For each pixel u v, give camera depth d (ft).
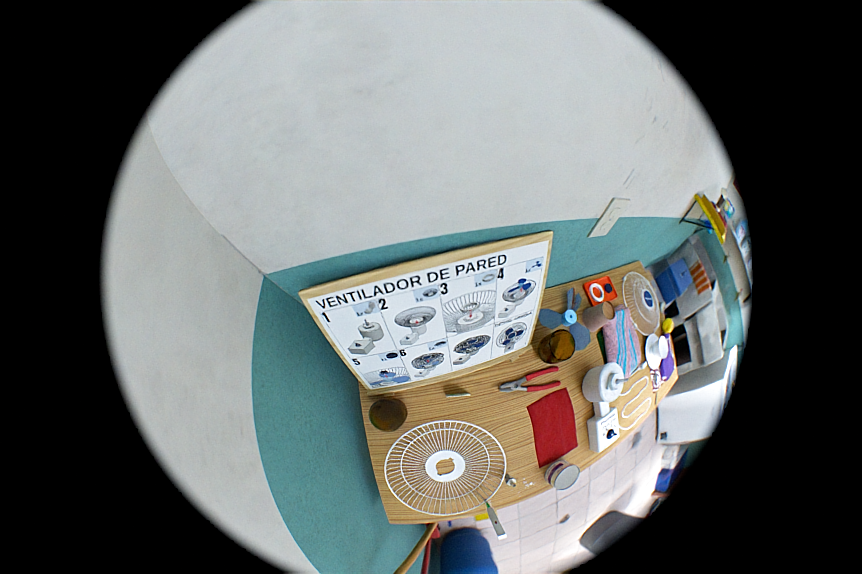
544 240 0.976
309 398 0.997
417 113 0.427
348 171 0.546
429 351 1.252
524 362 1.474
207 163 0.303
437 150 0.541
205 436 0.214
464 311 1.120
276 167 0.449
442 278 0.977
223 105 0.191
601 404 1.042
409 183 0.636
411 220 0.790
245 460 0.325
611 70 0.185
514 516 1.848
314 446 0.819
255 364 0.661
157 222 0.196
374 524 0.781
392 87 0.349
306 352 1.140
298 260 0.849
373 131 0.452
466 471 1.063
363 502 0.899
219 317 0.514
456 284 1.011
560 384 1.303
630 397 1.073
